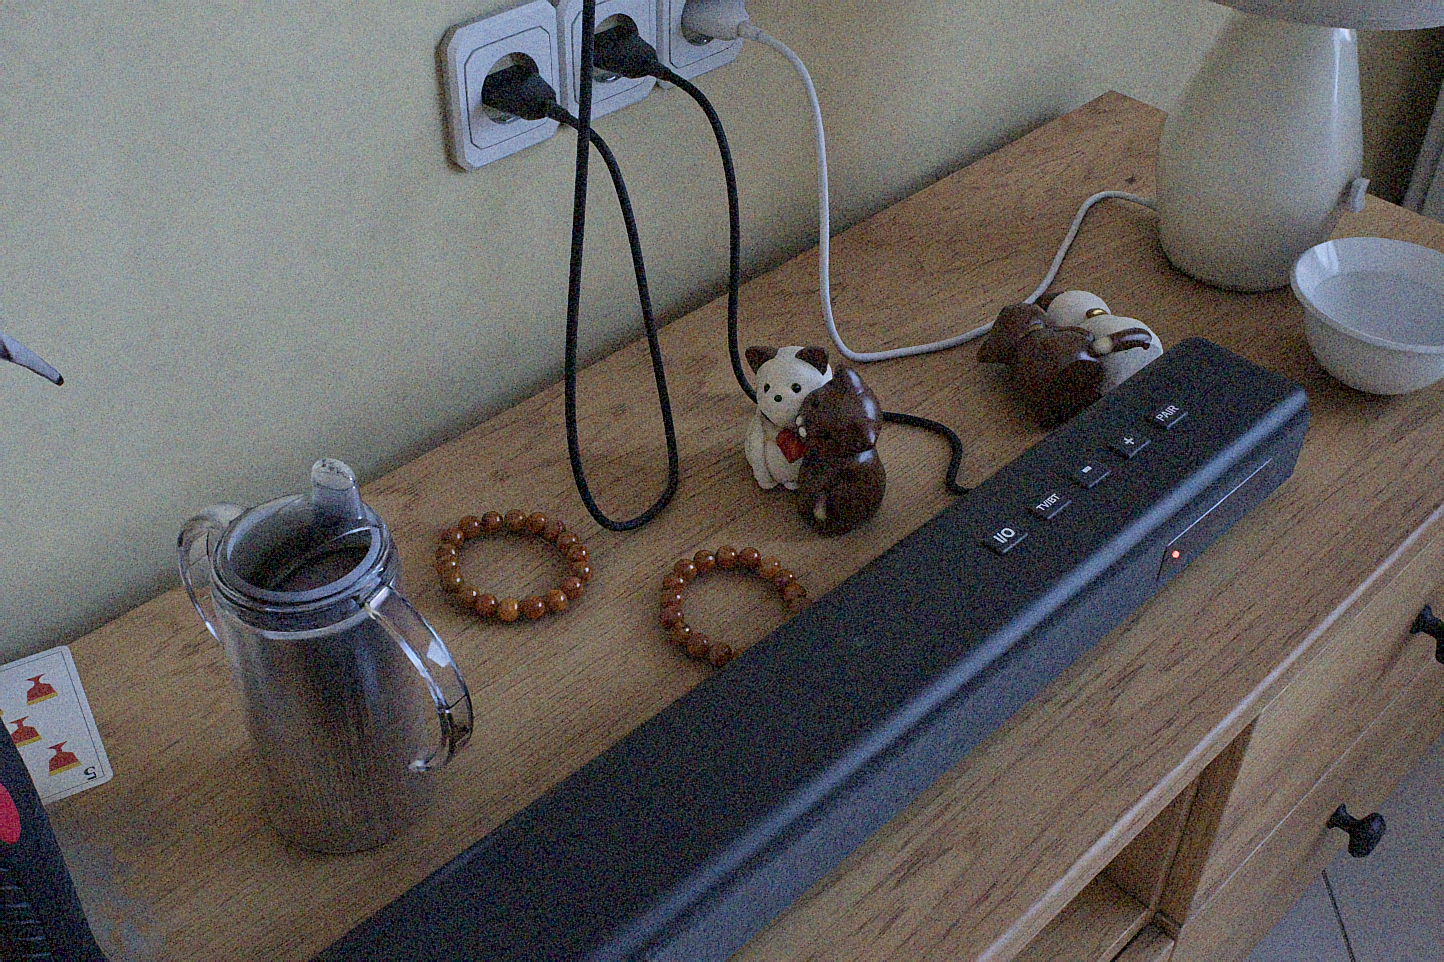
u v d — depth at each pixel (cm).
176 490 80.7
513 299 91.8
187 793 69.6
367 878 66.4
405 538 82.6
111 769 70.5
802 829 61.9
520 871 59.2
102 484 77.2
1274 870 102.4
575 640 77.2
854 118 107.0
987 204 110.0
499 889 58.5
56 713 73.0
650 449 88.7
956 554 73.0
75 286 71.0
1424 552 88.4
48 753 71.1
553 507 84.7
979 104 117.3
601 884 58.8
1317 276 94.3
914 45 108.0
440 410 91.8
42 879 55.1
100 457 76.4
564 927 57.3
